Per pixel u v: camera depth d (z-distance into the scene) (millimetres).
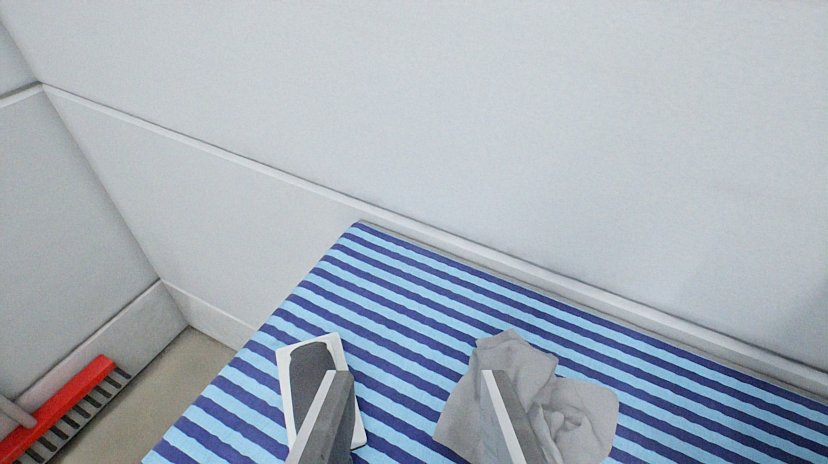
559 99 402
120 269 1168
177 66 631
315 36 485
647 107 371
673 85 352
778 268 406
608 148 410
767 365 480
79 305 1097
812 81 310
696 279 454
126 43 653
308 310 529
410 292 552
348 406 134
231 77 592
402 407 447
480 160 487
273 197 732
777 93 323
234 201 801
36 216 941
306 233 755
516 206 504
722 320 471
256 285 997
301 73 529
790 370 471
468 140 477
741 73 326
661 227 435
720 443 429
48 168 931
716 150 367
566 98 398
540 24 369
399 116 501
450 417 432
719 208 397
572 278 538
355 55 476
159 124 754
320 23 471
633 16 335
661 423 442
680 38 330
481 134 465
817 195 353
